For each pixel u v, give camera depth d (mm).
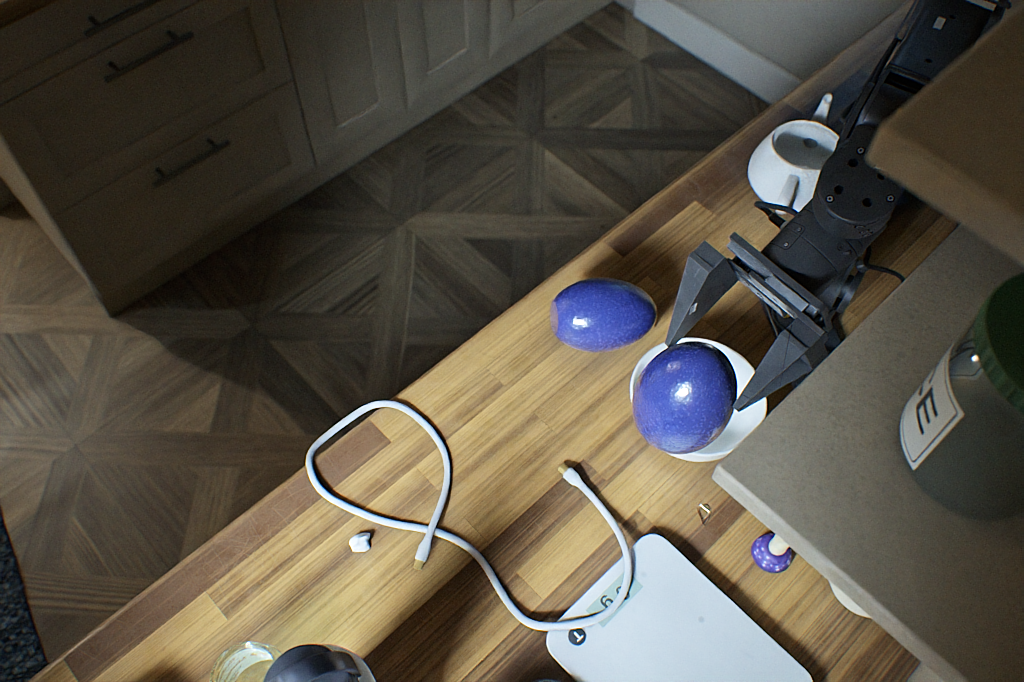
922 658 531
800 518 565
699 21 2642
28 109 1615
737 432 1011
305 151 2208
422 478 996
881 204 663
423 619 912
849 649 901
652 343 1097
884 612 534
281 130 2111
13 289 2229
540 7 2516
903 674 888
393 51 2206
